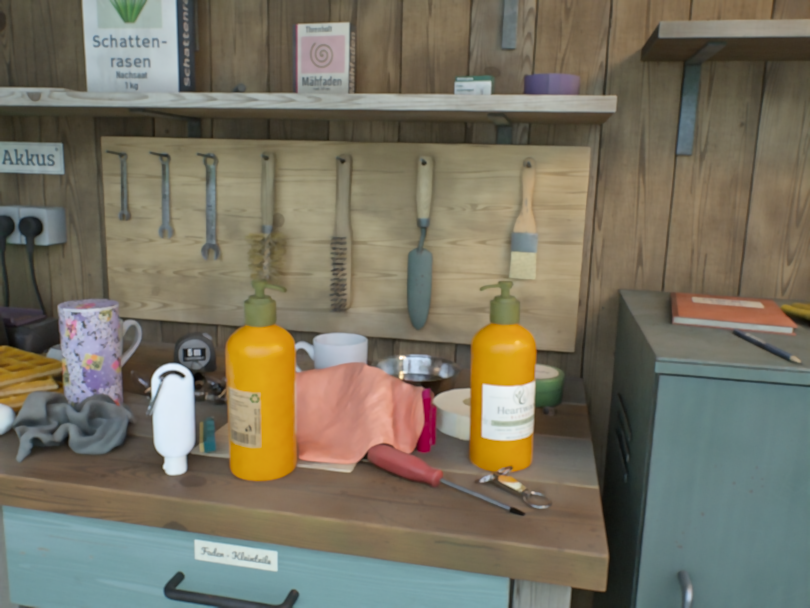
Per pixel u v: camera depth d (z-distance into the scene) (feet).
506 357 2.696
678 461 2.570
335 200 4.217
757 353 2.599
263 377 2.557
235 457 2.669
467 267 4.123
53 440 2.796
